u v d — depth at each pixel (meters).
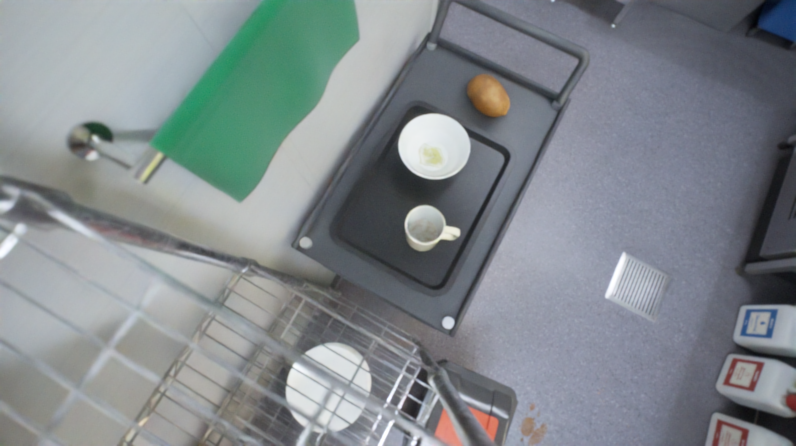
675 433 1.466
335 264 0.783
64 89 0.272
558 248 1.644
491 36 1.916
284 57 0.377
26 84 0.251
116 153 0.295
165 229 0.444
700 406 1.492
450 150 0.831
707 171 1.745
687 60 1.896
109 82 0.299
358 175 0.833
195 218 0.487
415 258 0.786
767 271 1.504
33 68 0.250
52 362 0.388
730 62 1.895
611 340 1.550
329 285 1.491
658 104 1.831
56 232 0.320
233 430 0.208
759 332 1.451
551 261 1.630
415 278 0.772
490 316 1.568
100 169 0.328
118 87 0.307
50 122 0.275
